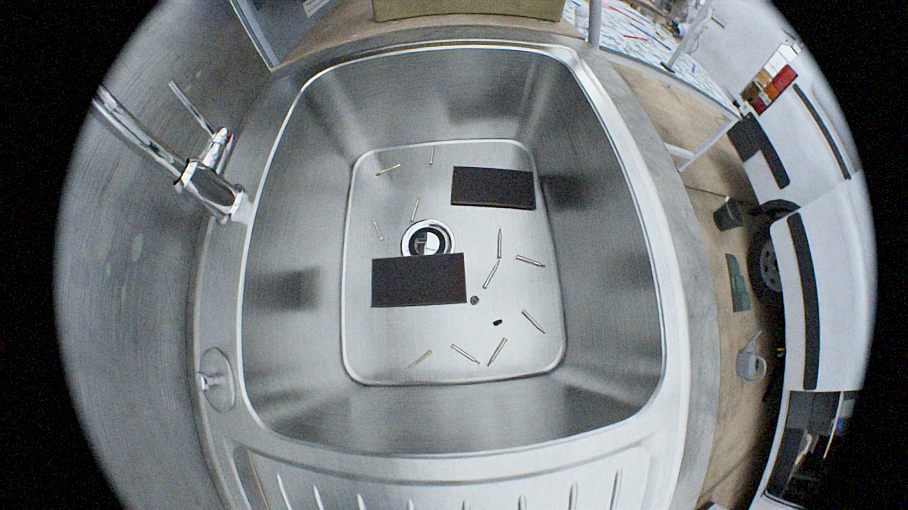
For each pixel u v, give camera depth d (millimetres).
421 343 356
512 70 285
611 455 145
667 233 180
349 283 374
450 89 319
